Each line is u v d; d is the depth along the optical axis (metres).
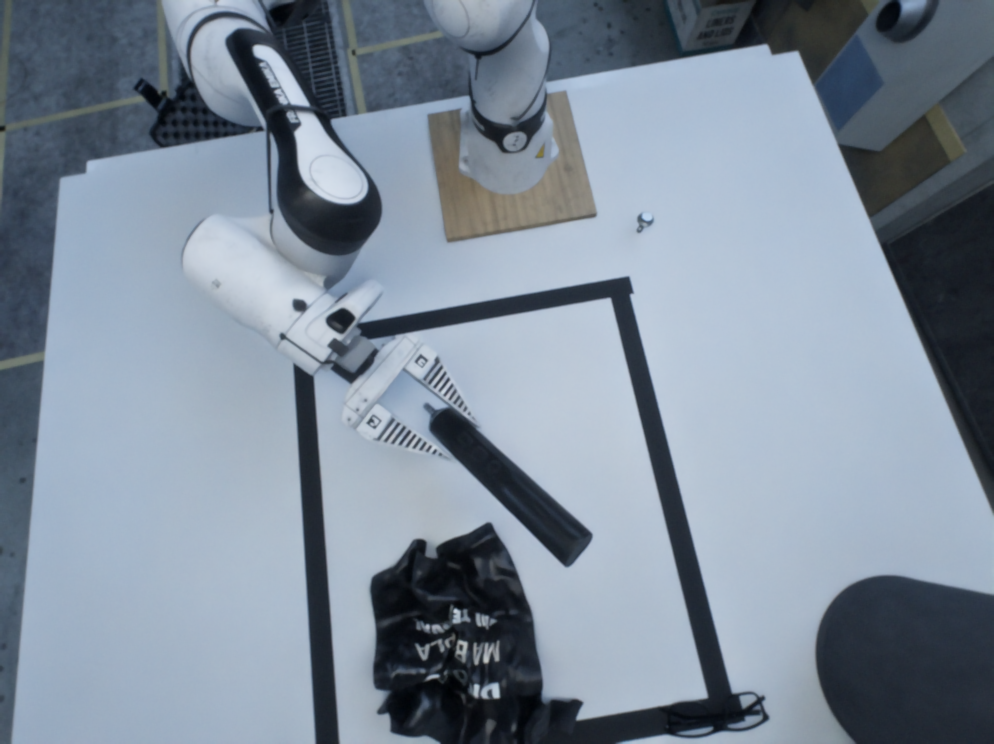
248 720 0.583
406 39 1.848
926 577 0.589
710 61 0.806
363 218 0.404
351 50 1.846
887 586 0.548
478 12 0.396
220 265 0.395
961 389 1.374
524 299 0.707
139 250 0.759
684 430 0.648
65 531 0.652
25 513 1.447
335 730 0.576
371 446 0.662
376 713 0.579
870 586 0.565
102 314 0.733
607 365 0.676
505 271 0.721
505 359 0.685
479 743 0.538
